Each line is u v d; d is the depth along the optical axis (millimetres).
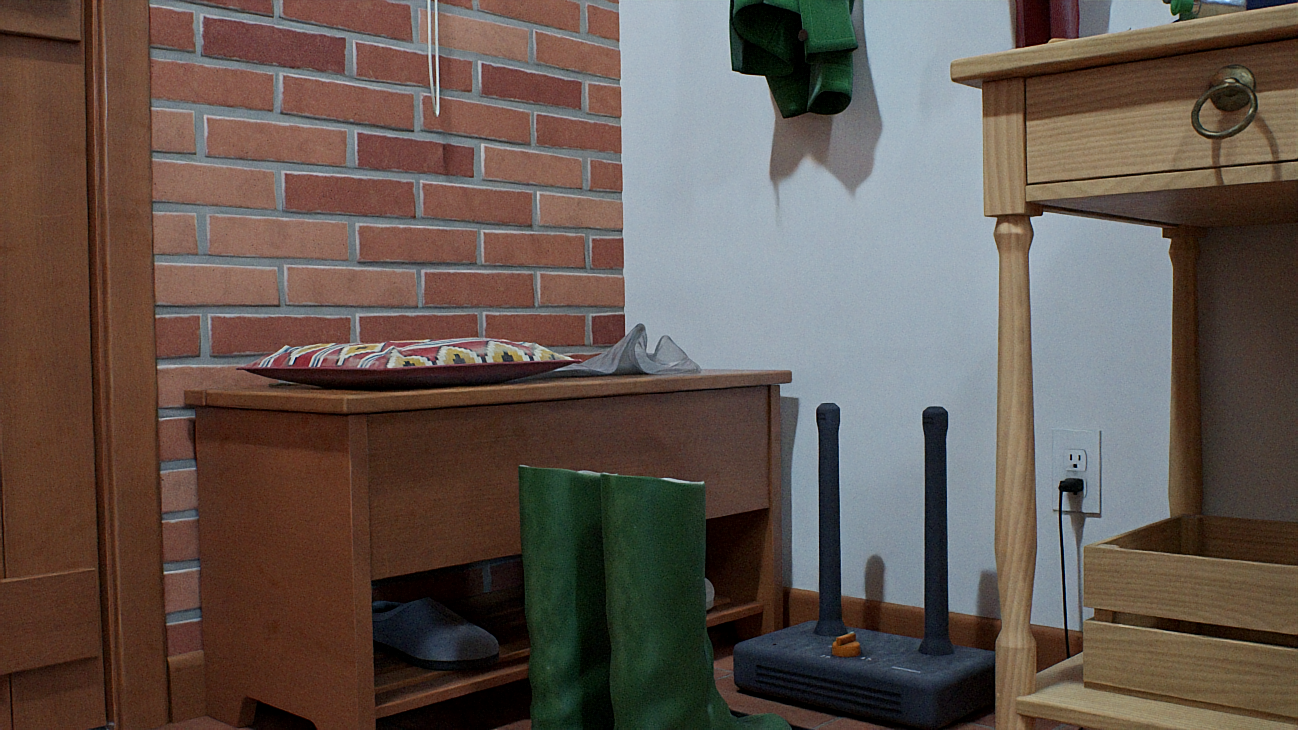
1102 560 1279
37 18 1587
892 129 1973
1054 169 1232
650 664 1333
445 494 1590
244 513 1654
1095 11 1740
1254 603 1176
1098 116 1199
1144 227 1706
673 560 1342
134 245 1672
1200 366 1661
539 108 2226
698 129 2245
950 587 1932
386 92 1986
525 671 1710
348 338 1942
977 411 1890
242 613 1669
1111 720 1211
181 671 1726
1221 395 1644
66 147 1634
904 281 1969
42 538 1617
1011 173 1259
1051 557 1817
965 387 1903
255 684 1653
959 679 1649
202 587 1743
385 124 1985
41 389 1615
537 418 1702
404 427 1543
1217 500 1652
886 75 1976
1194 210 1370
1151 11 1687
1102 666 1282
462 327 2104
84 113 1651
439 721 1721
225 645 1705
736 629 2134
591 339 2322
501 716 1741
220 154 1781
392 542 1531
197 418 1734
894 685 1643
